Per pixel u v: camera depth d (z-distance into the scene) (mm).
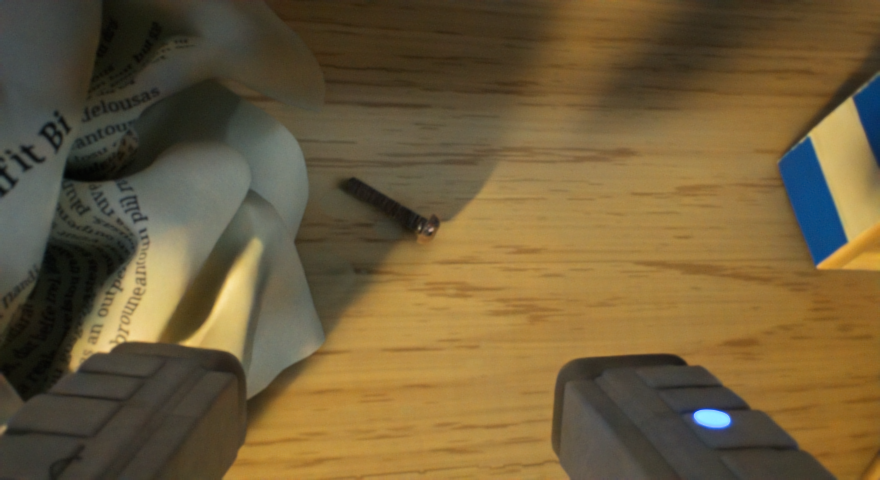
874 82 299
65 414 146
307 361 251
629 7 341
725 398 159
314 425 245
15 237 188
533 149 302
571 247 292
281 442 240
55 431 142
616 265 294
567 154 306
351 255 267
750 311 304
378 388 254
